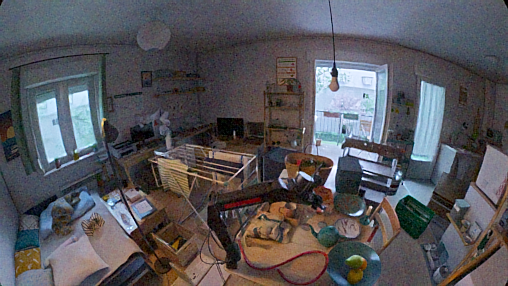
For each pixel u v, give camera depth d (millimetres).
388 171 1463
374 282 393
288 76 2967
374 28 1560
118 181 842
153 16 1348
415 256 880
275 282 564
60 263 359
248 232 845
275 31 2404
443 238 771
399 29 1277
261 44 2962
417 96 1935
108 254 764
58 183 1132
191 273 1136
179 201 2244
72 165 1391
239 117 3704
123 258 780
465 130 1394
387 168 1532
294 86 2991
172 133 3249
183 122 3658
